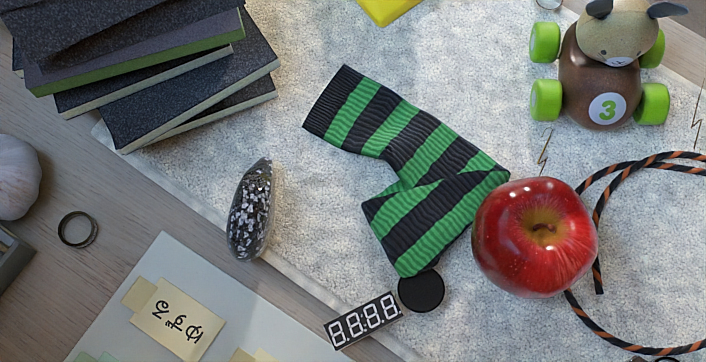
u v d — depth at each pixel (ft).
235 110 1.757
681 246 1.701
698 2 4.764
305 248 1.703
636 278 1.680
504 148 1.771
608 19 1.563
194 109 1.627
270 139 1.780
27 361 1.645
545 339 1.641
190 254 1.701
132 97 1.638
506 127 1.787
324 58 1.842
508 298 1.666
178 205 1.748
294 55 1.844
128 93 1.631
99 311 1.677
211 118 1.750
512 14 1.875
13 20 1.421
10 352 1.651
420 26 1.866
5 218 1.662
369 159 1.765
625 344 1.619
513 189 1.490
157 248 1.705
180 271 1.689
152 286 1.663
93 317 1.673
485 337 1.641
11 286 1.694
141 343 1.643
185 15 1.544
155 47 1.540
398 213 1.665
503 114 1.797
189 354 1.626
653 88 1.707
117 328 1.653
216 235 1.727
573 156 1.765
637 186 1.743
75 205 1.749
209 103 1.640
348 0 1.887
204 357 1.634
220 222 1.721
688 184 1.744
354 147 1.734
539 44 1.749
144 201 1.751
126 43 1.544
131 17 1.527
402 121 1.773
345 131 1.766
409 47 1.849
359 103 1.790
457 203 1.669
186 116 1.633
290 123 1.792
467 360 1.629
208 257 1.712
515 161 1.761
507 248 1.443
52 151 1.788
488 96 1.810
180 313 1.652
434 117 1.781
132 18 1.529
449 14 1.876
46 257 1.713
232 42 1.664
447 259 1.692
